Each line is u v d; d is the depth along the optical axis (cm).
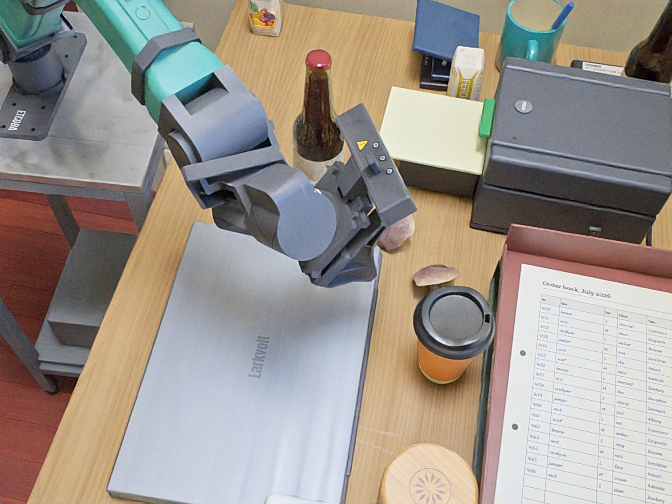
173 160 99.6
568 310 79.7
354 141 69.3
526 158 83.3
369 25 115.1
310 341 83.0
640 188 81.9
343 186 69.9
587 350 77.2
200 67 62.3
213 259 88.6
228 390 79.6
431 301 75.4
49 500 75.2
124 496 74.6
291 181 59.4
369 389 82.4
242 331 83.5
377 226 70.2
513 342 77.5
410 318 87.4
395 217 65.9
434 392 82.4
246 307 85.1
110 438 78.8
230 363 81.3
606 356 76.9
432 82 106.9
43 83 100.6
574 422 72.9
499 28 132.1
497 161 83.6
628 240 89.4
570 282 81.6
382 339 85.8
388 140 92.2
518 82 89.8
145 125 100.8
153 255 91.4
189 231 93.4
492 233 94.2
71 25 92.3
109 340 85.0
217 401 78.9
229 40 112.6
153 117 64.5
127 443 76.3
